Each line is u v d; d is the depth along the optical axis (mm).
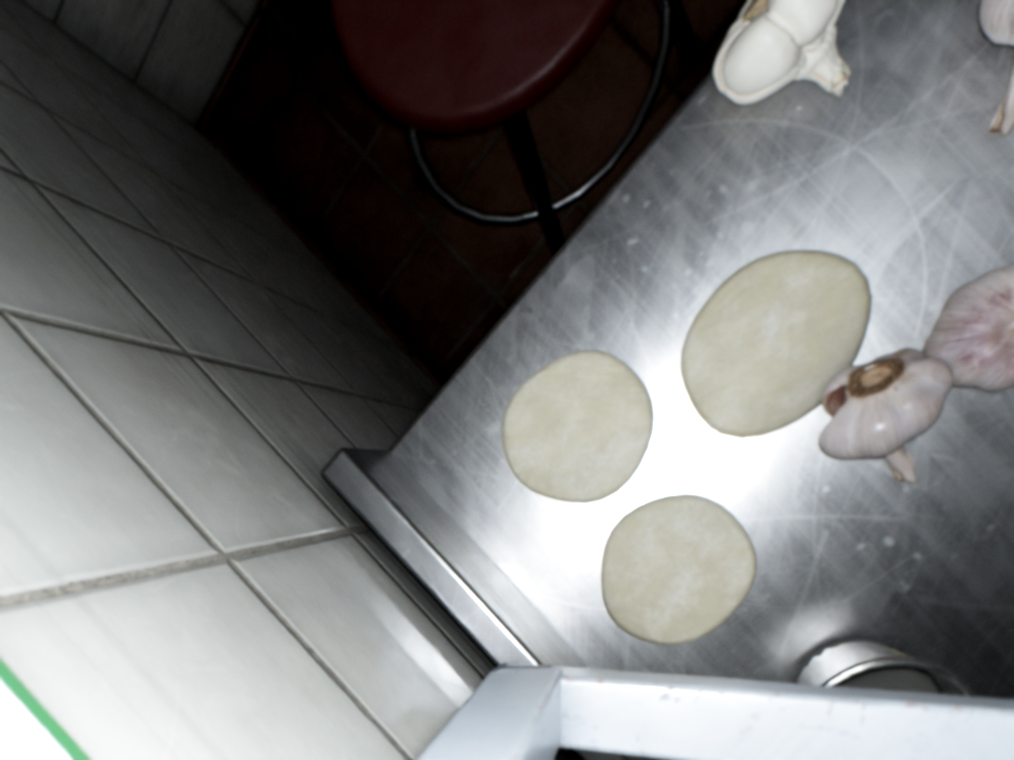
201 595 289
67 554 248
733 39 349
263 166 1225
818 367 399
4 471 253
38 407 294
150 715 226
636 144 1020
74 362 341
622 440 449
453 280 1170
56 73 691
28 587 225
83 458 293
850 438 374
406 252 1183
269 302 694
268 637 304
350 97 1140
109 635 236
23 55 647
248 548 342
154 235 569
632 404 441
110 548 267
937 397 353
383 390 802
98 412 326
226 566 317
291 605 335
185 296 524
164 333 447
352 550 432
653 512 456
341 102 1147
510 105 696
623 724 219
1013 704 190
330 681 316
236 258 717
